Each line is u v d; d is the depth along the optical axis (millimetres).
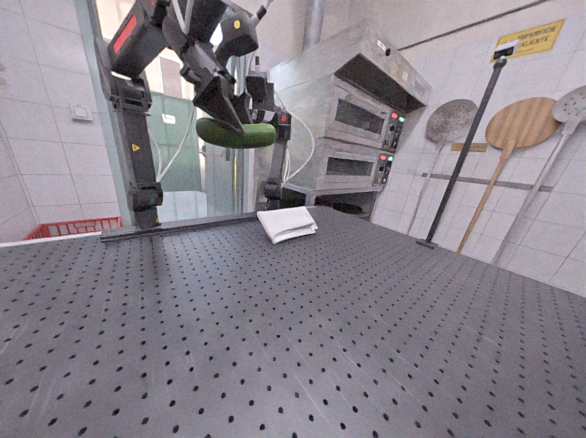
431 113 1626
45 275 372
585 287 1150
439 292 442
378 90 1373
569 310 425
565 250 1188
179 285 381
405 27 1690
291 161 1469
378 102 1423
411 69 1283
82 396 205
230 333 292
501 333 343
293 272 462
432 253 647
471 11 1366
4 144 1008
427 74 1612
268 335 295
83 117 1129
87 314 299
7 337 255
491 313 391
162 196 551
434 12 1524
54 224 1204
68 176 1192
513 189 1322
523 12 1193
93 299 328
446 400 234
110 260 438
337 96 1146
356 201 2318
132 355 248
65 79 1064
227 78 305
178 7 254
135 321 296
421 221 1794
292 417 205
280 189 817
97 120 1191
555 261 1223
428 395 237
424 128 1679
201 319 311
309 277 449
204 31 282
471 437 203
